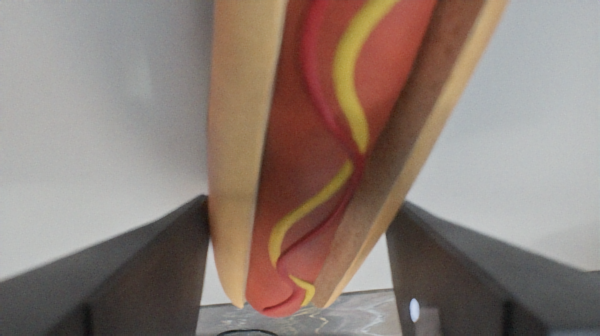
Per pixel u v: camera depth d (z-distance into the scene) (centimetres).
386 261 19.4
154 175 13.7
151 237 9.1
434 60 7.1
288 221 10.1
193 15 9.3
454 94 7.3
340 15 5.9
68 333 6.0
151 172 13.6
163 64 10.3
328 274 14.0
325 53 6.5
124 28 9.5
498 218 16.7
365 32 6.0
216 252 12.6
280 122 8.0
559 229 17.6
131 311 7.7
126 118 11.7
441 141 12.9
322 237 10.9
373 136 8.3
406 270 11.0
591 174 14.6
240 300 14.0
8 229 16.0
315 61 6.6
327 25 6.1
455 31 6.6
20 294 6.6
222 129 8.2
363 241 11.2
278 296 13.8
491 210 16.2
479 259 7.7
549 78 11.1
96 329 6.5
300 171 8.7
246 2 6.0
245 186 9.0
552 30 10.0
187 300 10.8
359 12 5.8
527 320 6.0
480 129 12.6
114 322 7.1
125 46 9.9
